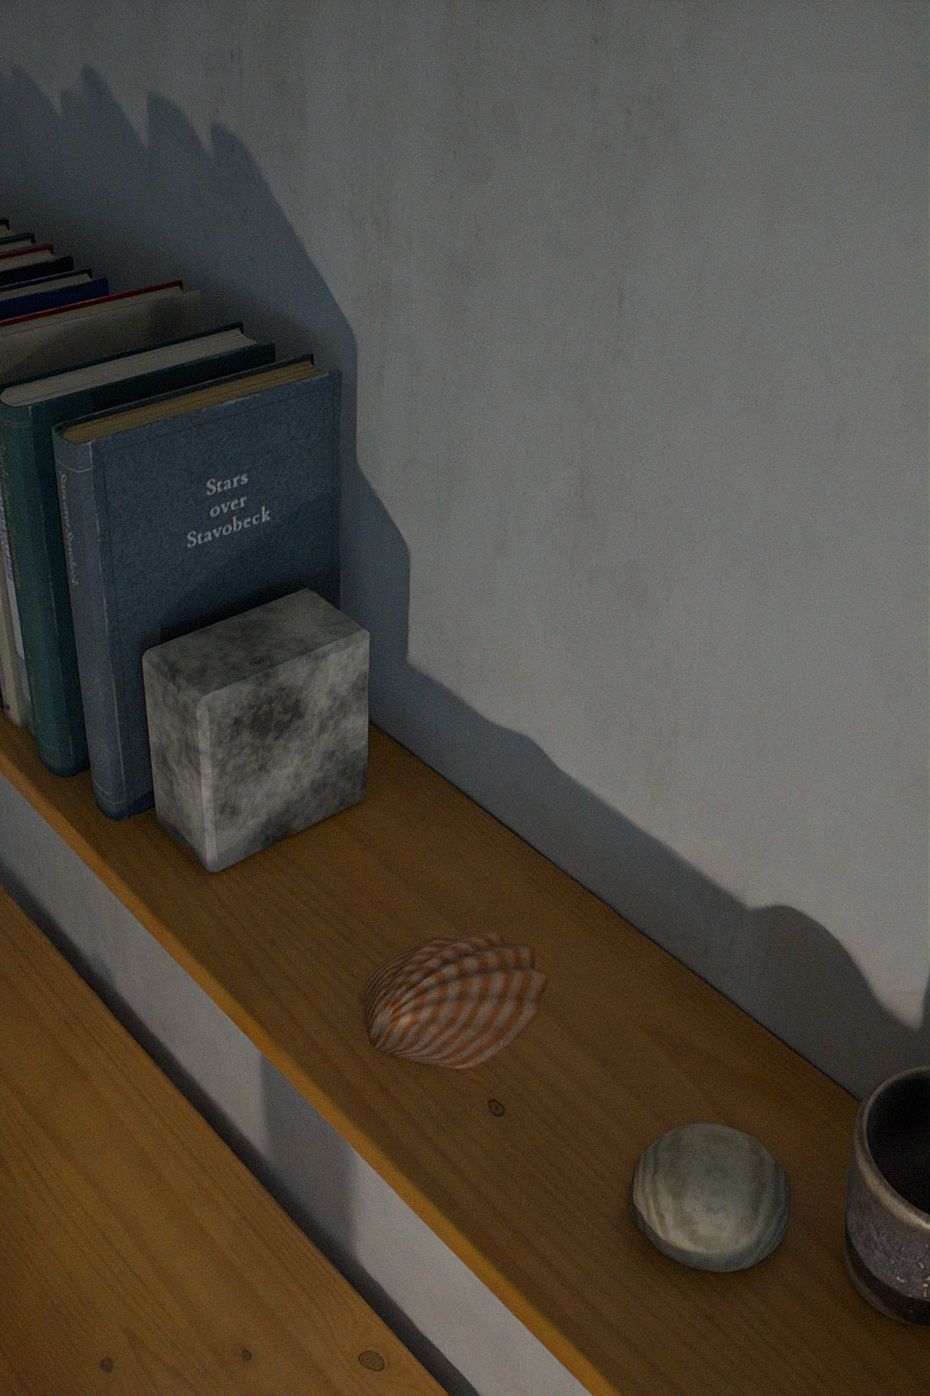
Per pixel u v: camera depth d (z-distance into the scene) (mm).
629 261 633
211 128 834
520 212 672
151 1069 1434
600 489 698
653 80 587
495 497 760
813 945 699
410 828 849
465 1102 693
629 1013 746
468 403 749
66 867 1499
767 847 699
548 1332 604
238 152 823
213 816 780
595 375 673
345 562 890
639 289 634
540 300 683
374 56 708
